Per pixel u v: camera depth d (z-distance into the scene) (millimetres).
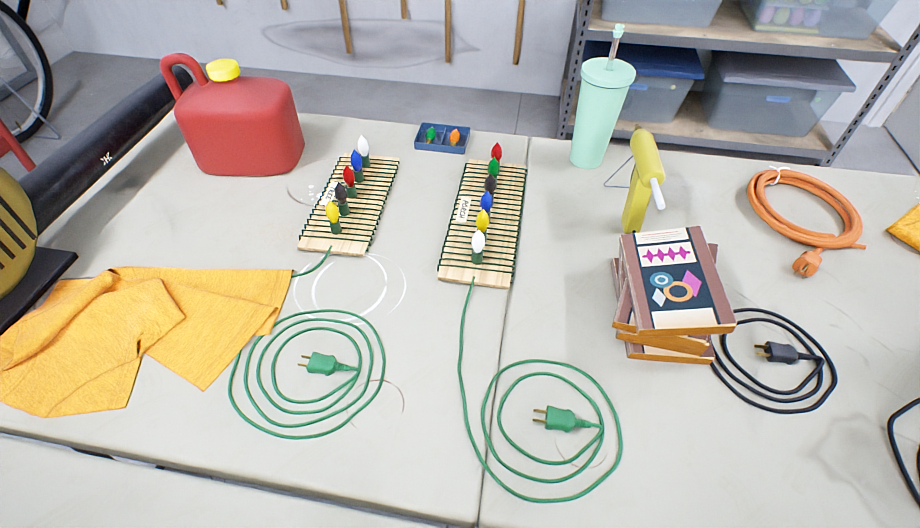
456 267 745
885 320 694
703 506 526
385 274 751
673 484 542
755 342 668
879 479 546
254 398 611
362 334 672
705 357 635
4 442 573
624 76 797
